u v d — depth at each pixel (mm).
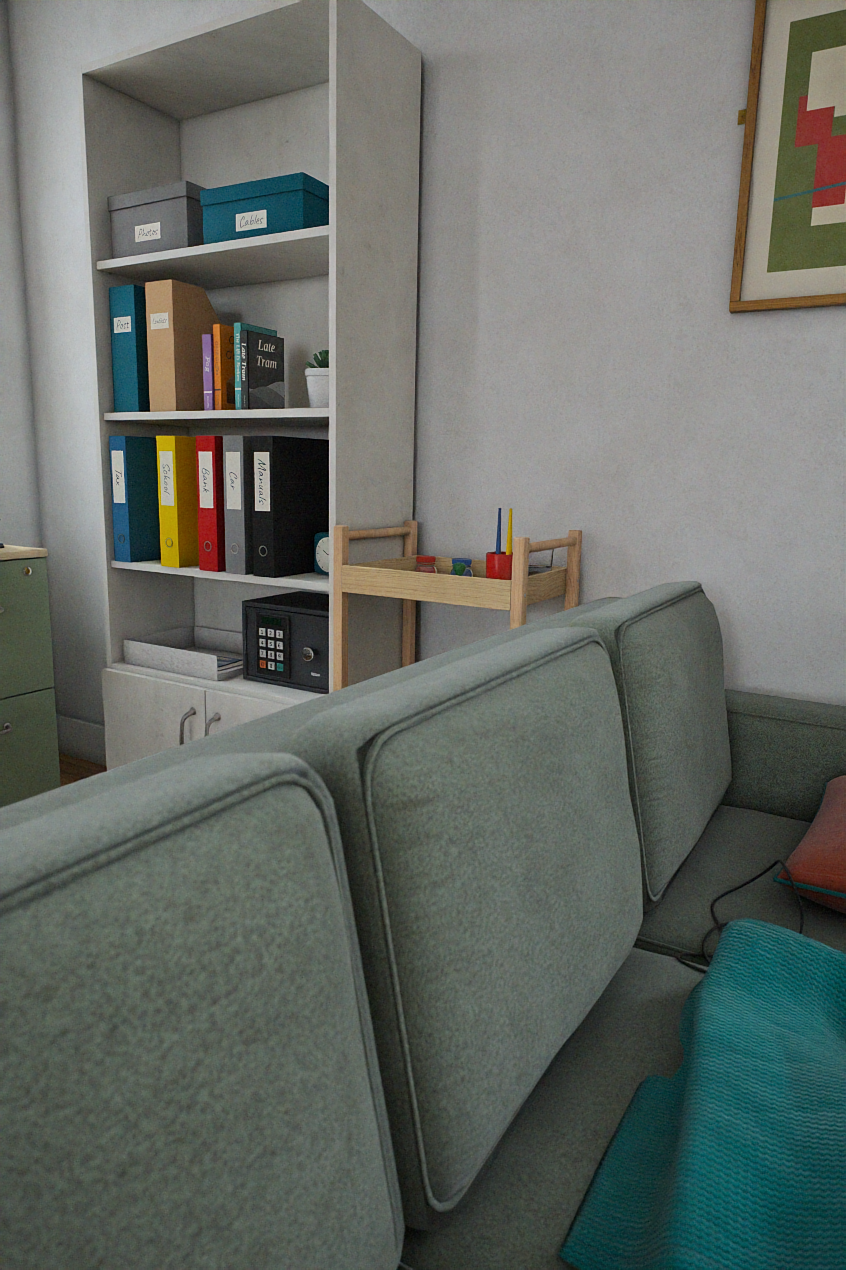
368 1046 565
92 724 2815
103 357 2095
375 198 1770
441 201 1905
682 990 922
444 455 2000
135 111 2093
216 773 483
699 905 1130
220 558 1993
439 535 2041
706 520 1715
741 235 1583
